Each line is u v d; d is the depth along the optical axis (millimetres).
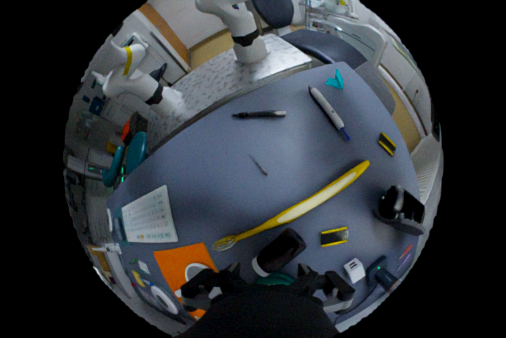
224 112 290
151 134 550
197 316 170
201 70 562
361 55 548
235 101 290
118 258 336
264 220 213
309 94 245
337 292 50
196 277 81
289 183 217
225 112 289
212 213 241
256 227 205
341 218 178
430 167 172
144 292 235
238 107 283
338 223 177
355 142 198
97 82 426
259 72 445
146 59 978
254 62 468
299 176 215
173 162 300
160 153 325
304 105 242
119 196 374
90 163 753
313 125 228
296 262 179
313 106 236
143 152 658
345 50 564
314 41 664
